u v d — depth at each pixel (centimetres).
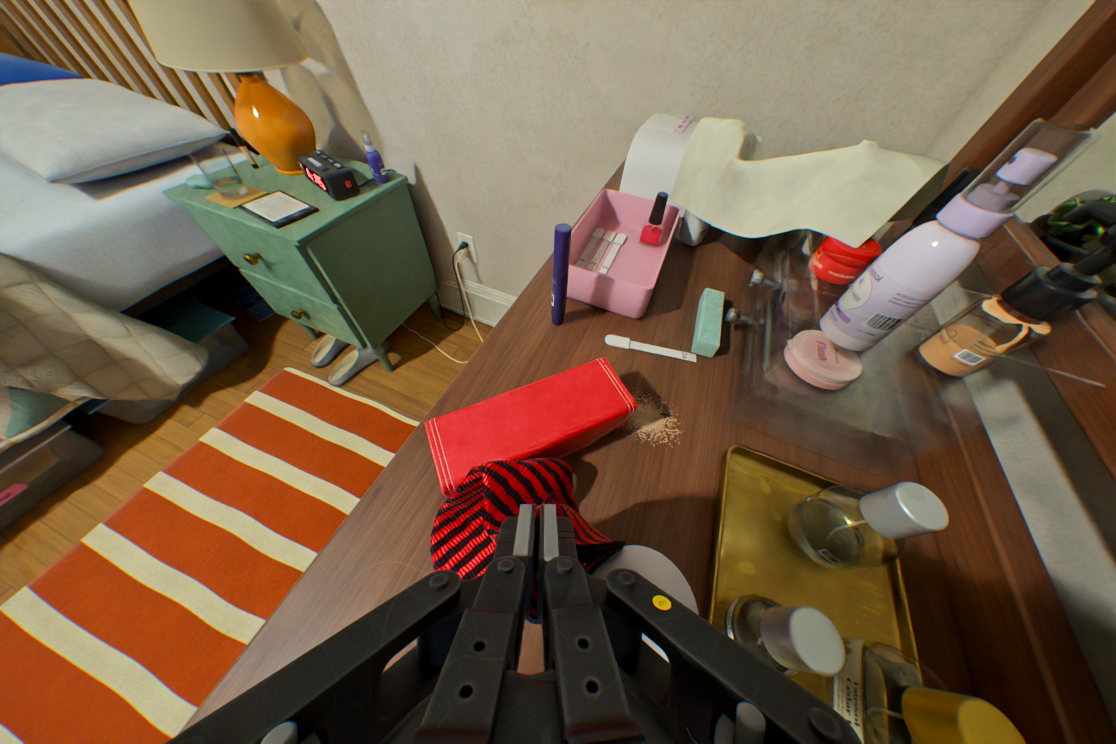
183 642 79.3
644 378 34.4
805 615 16.8
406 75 86.1
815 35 55.7
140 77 115.6
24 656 75.9
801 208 31.5
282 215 82.9
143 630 80.1
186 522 94.2
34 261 78.7
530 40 70.9
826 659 15.8
